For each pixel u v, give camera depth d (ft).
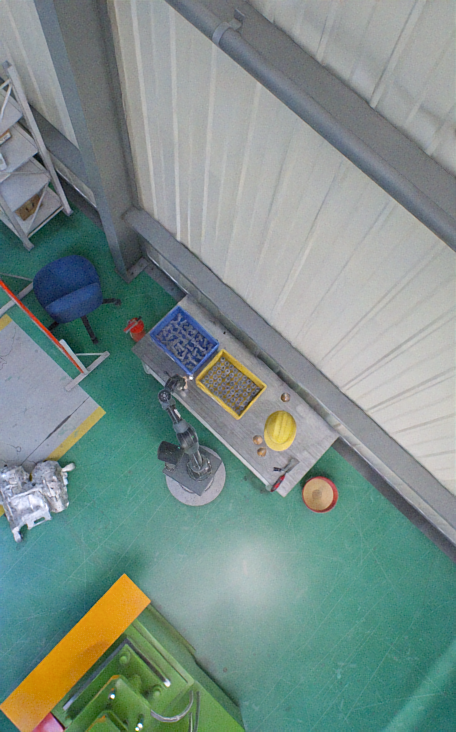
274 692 15.325
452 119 5.568
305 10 5.982
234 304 14.106
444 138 5.837
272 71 5.717
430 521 16.321
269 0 6.168
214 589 15.791
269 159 8.615
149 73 9.345
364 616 15.845
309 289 10.962
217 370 14.434
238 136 8.776
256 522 16.223
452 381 9.534
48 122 14.884
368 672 15.549
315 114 5.657
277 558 16.048
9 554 15.710
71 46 8.853
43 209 17.451
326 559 16.110
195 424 16.715
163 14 7.864
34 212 17.415
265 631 15.632
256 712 15.202
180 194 12.187
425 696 15.496
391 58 5.563
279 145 8.151
